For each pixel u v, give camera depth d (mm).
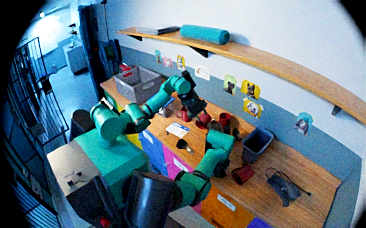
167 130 1273
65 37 4919
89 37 2683
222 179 962
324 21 517
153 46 1618
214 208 1204
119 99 1614
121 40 2077
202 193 599
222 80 1221
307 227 663
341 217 502
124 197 412
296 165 997
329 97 523
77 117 559
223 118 1301
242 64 1032
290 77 627
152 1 1283
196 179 636
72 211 1521
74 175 367
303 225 679
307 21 590
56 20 4161
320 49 617
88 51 2556
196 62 1317
